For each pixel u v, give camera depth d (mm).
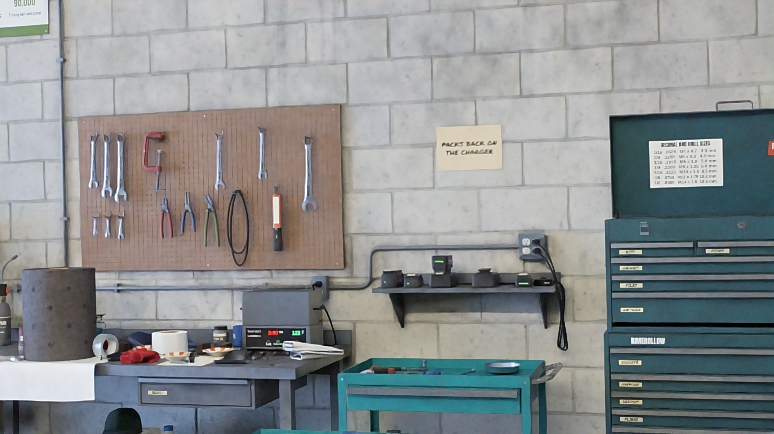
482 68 4990
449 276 4814
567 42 4890
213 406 4538
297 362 4579
